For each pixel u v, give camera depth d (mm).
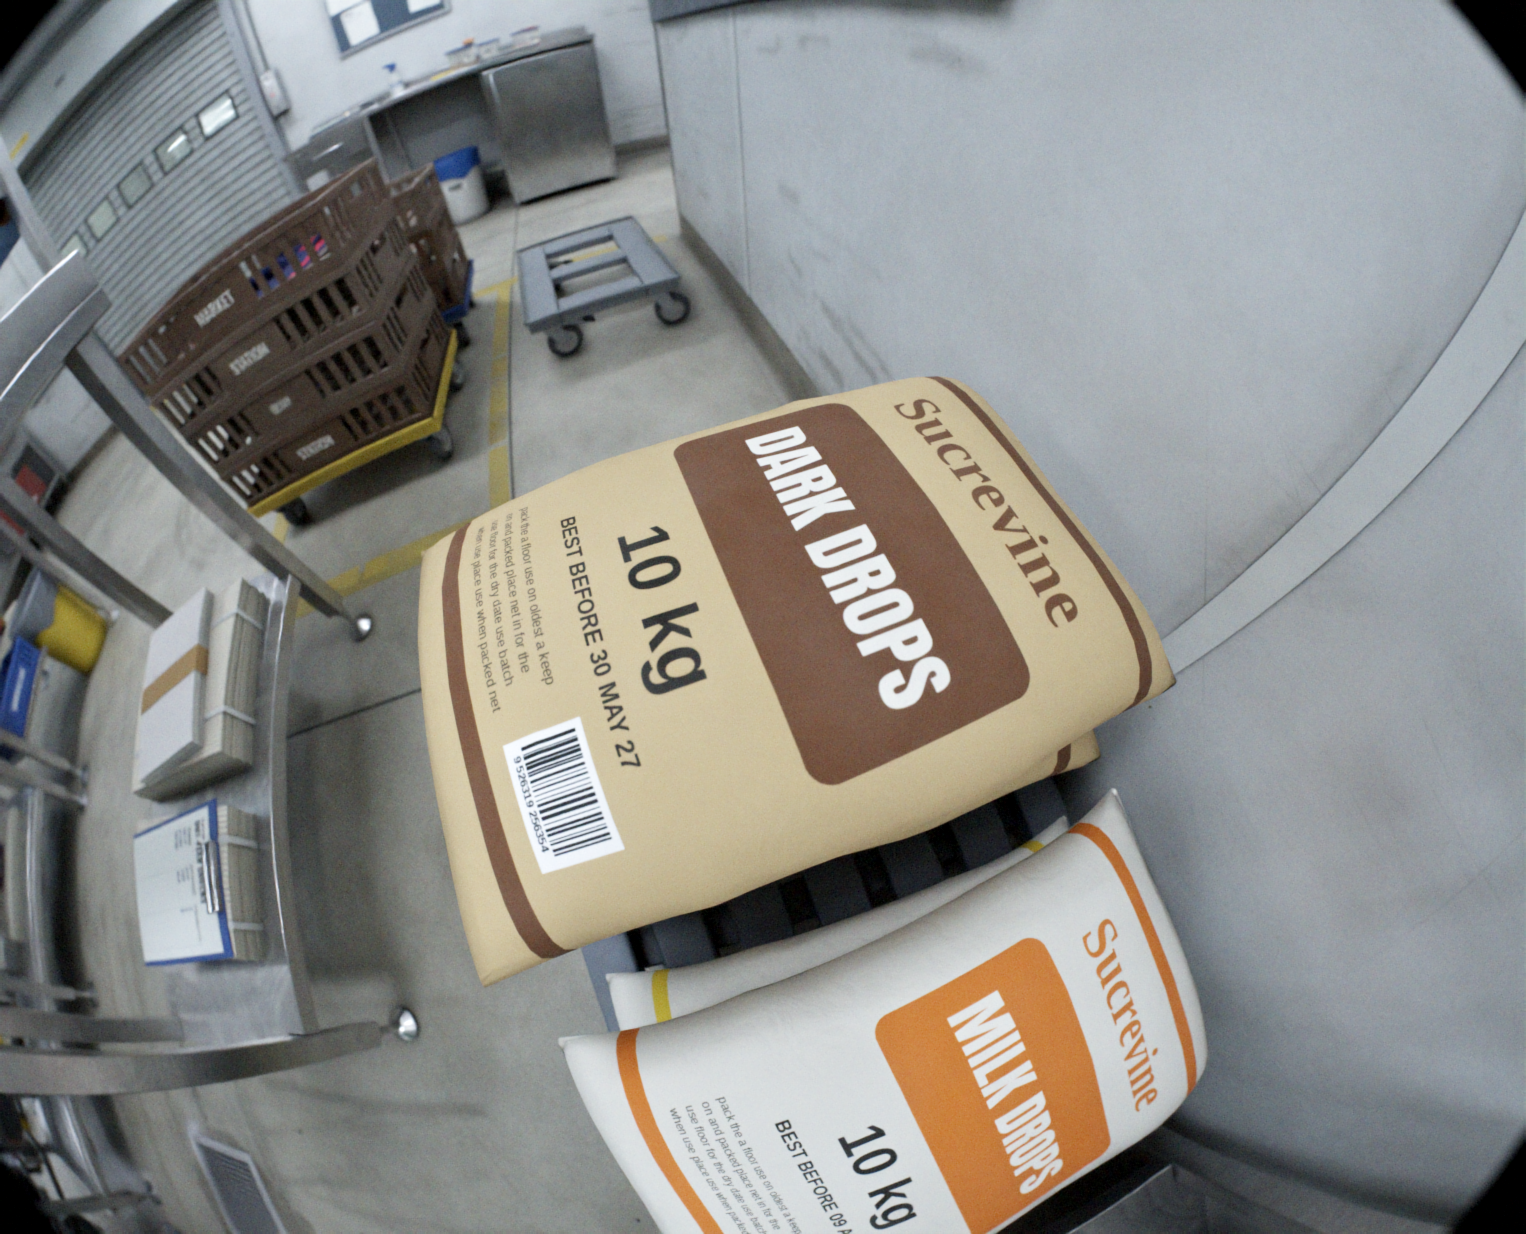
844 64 419
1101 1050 238
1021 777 367
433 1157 447
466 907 245
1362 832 176
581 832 236
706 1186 209
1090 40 165
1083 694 261
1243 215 160
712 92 818
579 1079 279
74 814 642
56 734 769
